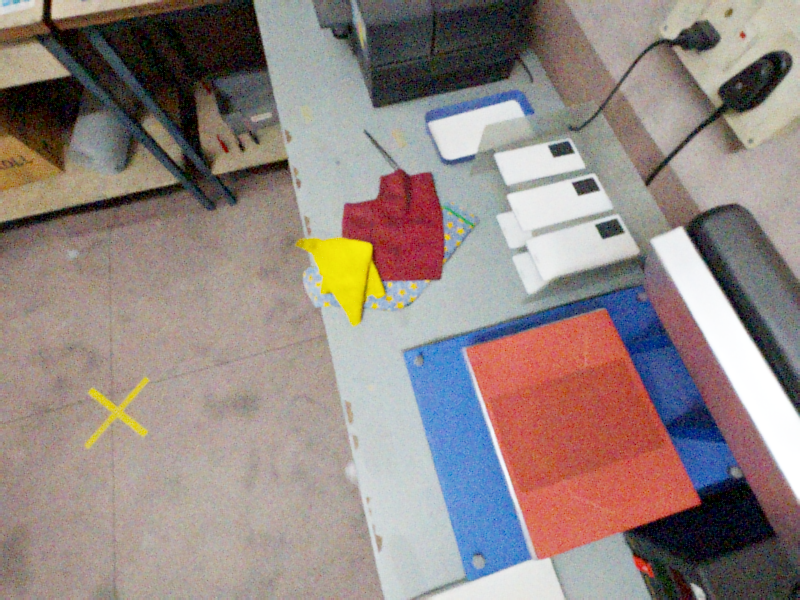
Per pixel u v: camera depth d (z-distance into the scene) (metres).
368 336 0.529
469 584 0.420
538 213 0.523
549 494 0.377
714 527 0.377
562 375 0.418
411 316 0.539
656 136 0.520
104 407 1.249
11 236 1.467
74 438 1.215
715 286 0.156
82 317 1.356
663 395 0.475
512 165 0.551
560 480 0.381
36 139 1.226
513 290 0.554
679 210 0.515
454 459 0.447
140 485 1.170
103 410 1.246
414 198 0.605
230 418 1.240
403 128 0.658
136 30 1.239
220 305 1.375
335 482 1.176
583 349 0.428
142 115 1.401
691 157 0.478
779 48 0.326
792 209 0.385
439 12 0.535
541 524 0.368
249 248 1.456
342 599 1.073
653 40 0.487
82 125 1.188
